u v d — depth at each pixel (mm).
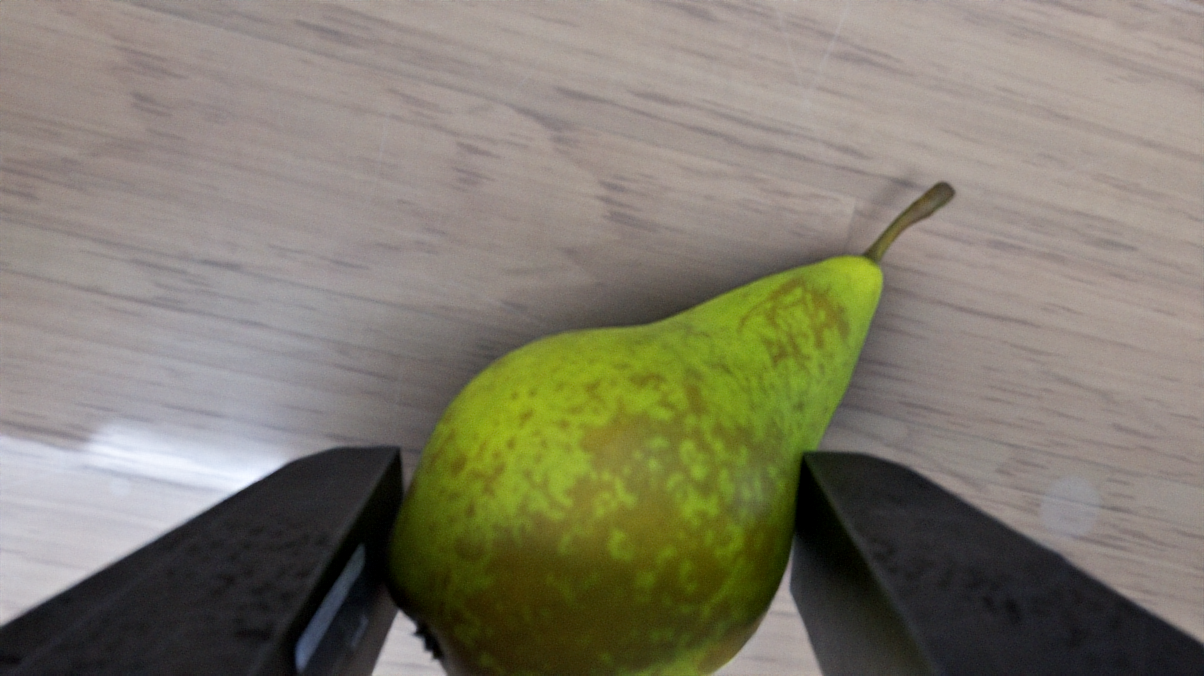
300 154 137
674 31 144
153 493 137
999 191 154
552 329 145
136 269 135
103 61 132
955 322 155
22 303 133
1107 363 160
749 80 146
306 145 137
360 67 137
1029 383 158
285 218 137
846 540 94
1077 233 157
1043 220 156
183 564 85
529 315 144
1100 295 159
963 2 151
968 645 73
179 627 75
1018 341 157
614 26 143
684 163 146
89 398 135
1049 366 158
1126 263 159
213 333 137
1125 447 162
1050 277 157
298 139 137
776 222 149
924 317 154
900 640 77
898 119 151
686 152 146
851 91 149
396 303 141
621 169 144
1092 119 156
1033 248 156
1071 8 154
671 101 145
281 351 139
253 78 135
